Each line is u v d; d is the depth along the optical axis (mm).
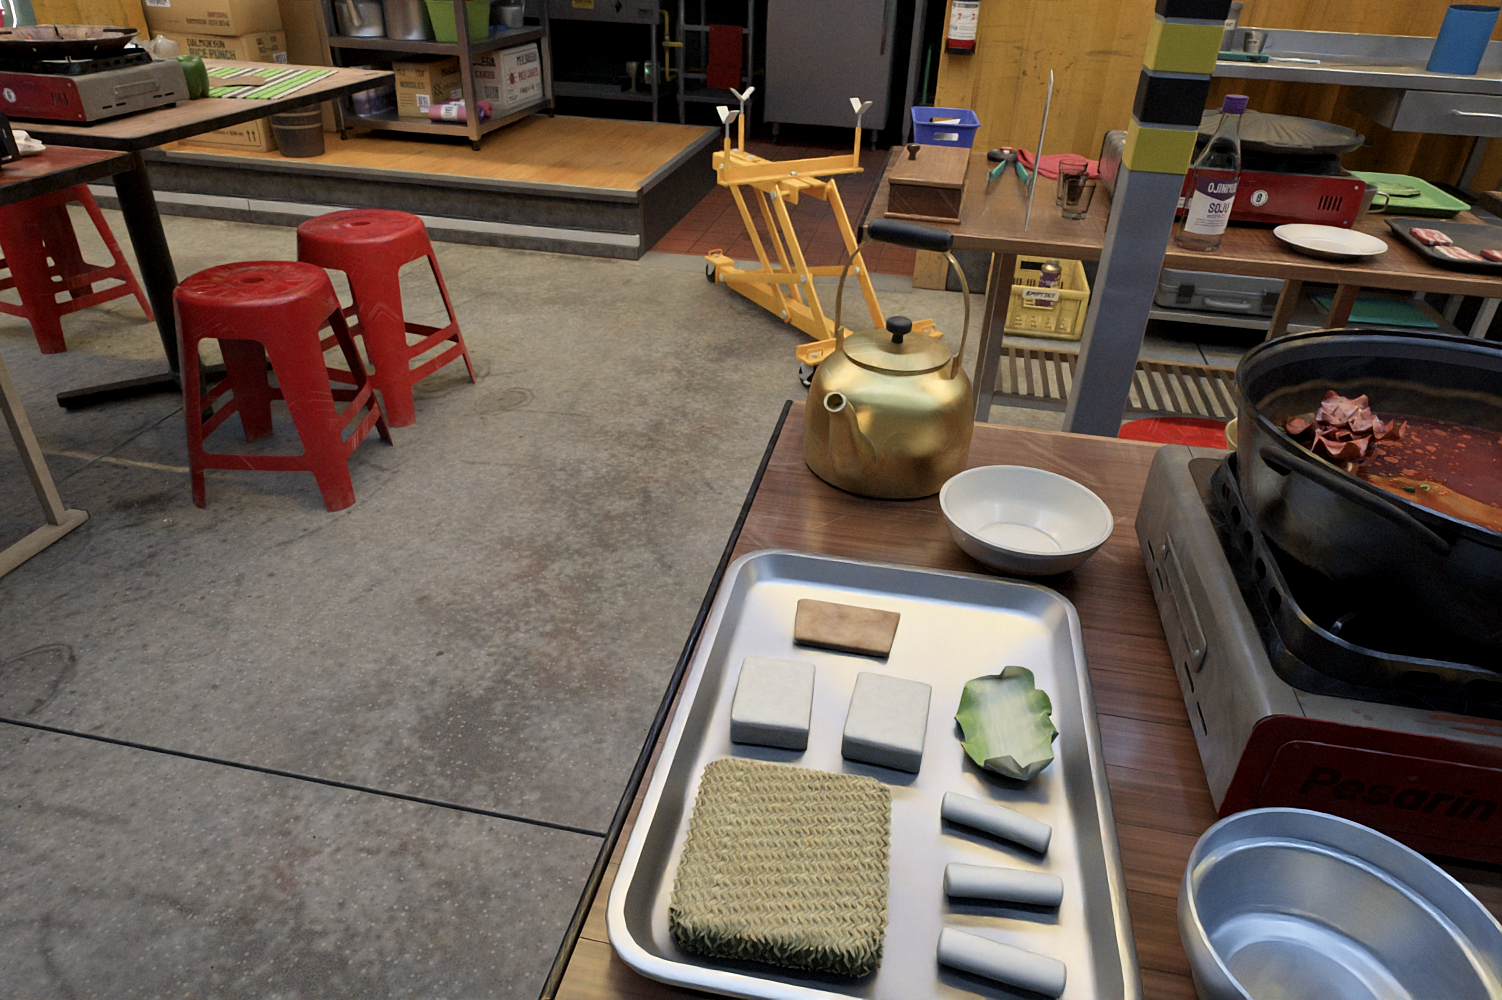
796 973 425
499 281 3426
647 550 2013
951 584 658
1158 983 431
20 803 1400
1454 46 2559
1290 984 427
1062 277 3393
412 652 1713
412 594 1856
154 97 2021
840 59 5317
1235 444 825
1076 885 469
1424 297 3226
